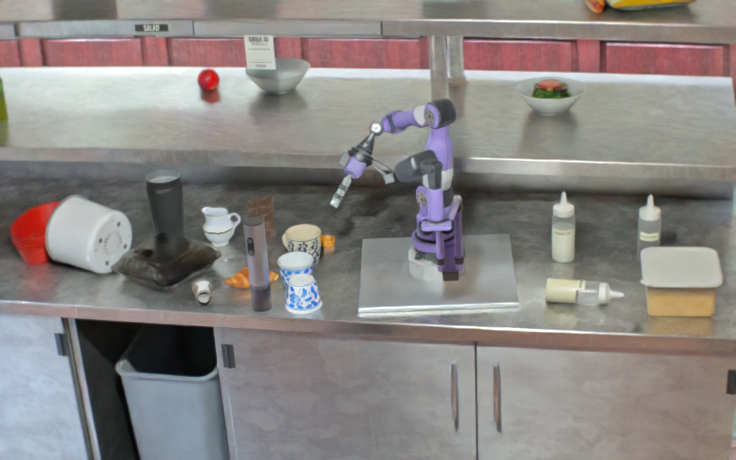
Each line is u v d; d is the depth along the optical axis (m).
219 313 3.375
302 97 4.091
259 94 4.138
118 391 3.847
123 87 4.280
